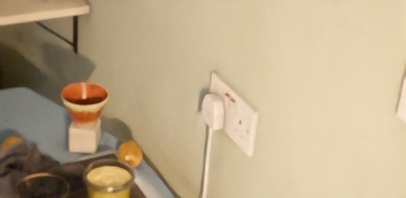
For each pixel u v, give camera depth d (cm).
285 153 126.3
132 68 177.1
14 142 157.9
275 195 131.2
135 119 180.6
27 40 250.4
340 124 112.1
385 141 104.0
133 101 179.8
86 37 200.7
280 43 122.2
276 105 126.2
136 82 176.4
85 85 164.5
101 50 192.7
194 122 153.7
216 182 149.7
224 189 147.2
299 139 122.0
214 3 138.6
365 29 103.8
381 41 101.4
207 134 149.6
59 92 229.3
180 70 155.3
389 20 99.4
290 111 122.9
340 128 112.2
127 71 180.0
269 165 131.3
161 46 161.3
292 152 124.4
